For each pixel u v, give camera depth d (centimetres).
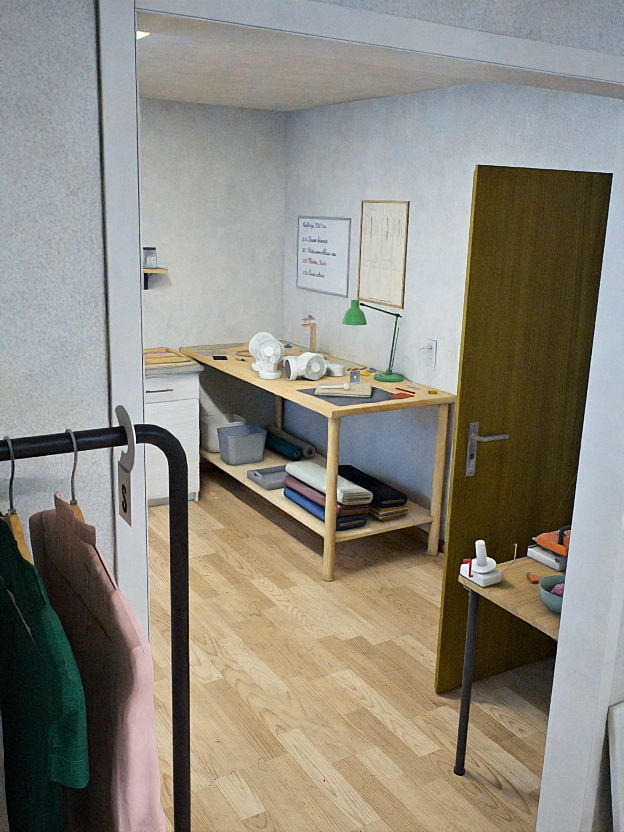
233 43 133.5
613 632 206.9
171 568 106.7
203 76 398.6
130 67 113.6
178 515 104.4
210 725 295.8
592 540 205.7
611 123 328.9
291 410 579.8
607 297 194.0
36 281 114.8
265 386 439.3
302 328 554.6
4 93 107.2
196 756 279.1
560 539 264.8
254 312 563.9
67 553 101.2
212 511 498.9
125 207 117.7
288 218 555.1
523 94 366.5
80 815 113.0
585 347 313.0
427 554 446.9
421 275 440.9
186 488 104.2
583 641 211.7
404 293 455.2
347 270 498.5
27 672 95.5
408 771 275.0
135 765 84.0
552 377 308.0
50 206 113.4
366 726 298.0
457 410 289.4
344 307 508.1
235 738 289.1
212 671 329.7
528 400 304.6
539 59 151.4
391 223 457.3
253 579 411.0
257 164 539.7
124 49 112.6
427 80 389.1
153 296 523.3
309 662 338.3
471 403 291.0
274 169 546.9
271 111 536.2
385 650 349.3
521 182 278.7
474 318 282.5
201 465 568.5
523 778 273.4
